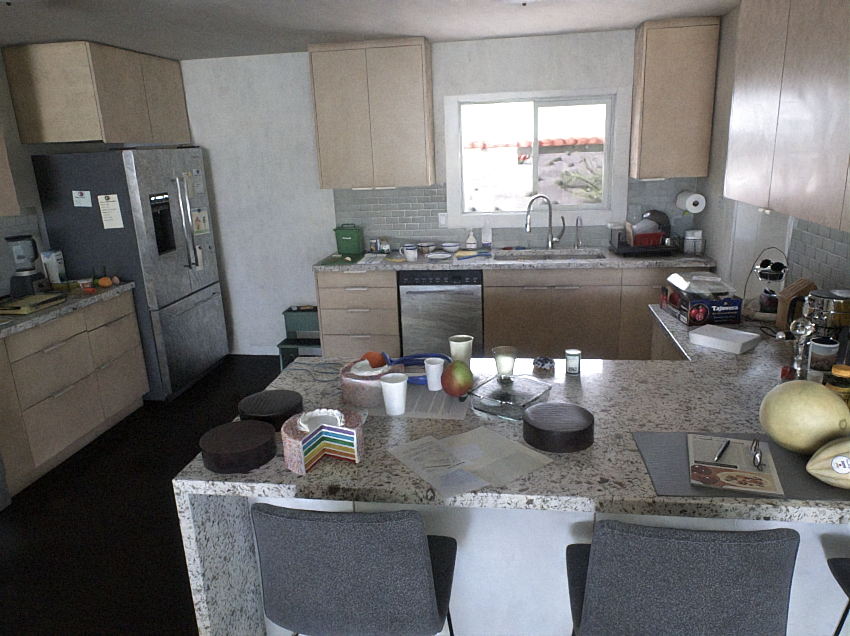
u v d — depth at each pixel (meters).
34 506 3.208
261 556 1.382
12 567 2.735
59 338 3.548
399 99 4.348
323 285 4.521
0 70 3.879
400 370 2.048
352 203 4.931
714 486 1.473
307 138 4.849
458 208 4.812
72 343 3.651
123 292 4.121
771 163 2.332
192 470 1.661
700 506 1.420
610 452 1.660
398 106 4.363
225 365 5.198
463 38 4.376
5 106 3.917
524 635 1.965
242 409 1.883
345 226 4.992
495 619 1.964
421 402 2.031
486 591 1.939
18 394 3.259
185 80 4.863
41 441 3.416
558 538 1.849
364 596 1.337
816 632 1.810
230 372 5.028
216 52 4.517
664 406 1.924
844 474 1.405
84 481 3.435
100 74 3.896
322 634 1.409
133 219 4.082
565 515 1.824
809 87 2.024
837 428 1.504
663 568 1.200
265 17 3.395
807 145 2.038
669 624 1.245
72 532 2.971
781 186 2.242
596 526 1.222
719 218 3.984
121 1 2.906
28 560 2.778
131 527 2.991
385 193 4.870
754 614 1.218
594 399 1.997
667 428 1.780
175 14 3.226
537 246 4.811
